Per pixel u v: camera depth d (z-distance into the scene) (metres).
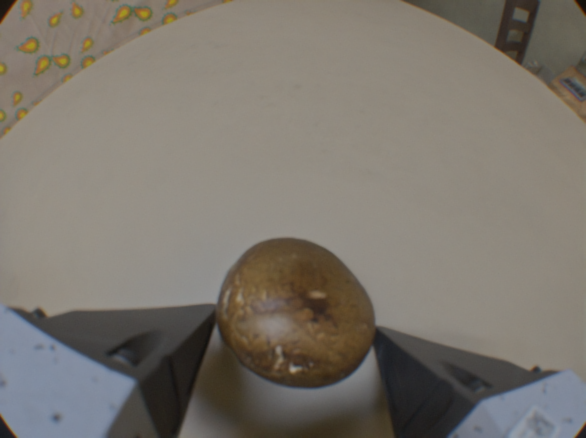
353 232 0.128
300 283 0.075
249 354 0.067
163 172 0.154
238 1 0.357
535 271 0.109
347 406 0.089
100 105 0.211
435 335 0.101
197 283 0.119
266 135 0.163
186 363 0.056
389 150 0.154
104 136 0.181
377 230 0.128
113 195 0.148
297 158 0.153
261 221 0.133
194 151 0.161
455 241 0.123
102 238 0.133
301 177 0.146
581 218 0.122
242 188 0.144
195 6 0.338
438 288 0.112
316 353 0.064
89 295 0.115
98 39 0.275
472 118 0.172
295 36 0.244
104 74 0.256
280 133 0.164
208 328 0.082
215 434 0.084
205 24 0.296
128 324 0.052
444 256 0.119
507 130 0.167
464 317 0.103
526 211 0.129
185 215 0.137
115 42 0.301
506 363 0.050
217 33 0.268
